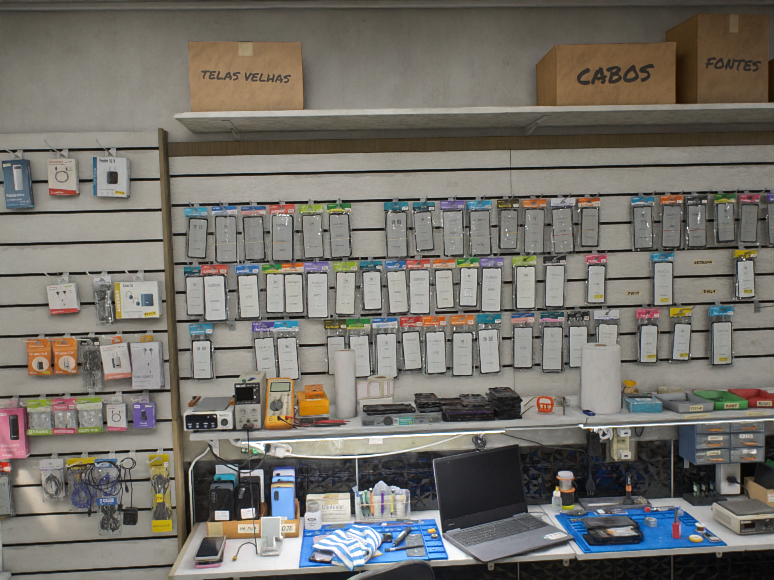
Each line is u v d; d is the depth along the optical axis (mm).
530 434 2630
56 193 2351
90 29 2437
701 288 2615
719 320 2627
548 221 2562
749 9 2576
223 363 2522
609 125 2560
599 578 2675
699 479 2675
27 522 2454
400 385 2568
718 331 2604
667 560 2687
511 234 2528
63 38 2433
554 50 2274
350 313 2529
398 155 2513
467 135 2542
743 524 2311
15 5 2392
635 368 2619
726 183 2595
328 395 2553
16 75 2431
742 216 2594
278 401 2257
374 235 2526
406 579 2091
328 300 2531
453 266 2541
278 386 2302
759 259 2621
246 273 2489
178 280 2493
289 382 2314
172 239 2483
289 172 2510
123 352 2391
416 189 2525
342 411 2340
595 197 2568
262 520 2290
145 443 2462
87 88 2449
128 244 2414
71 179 2351
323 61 2493
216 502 2397
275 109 2228
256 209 2480
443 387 2578
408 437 2602
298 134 2504
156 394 2453
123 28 2443
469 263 2534
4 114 2437
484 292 2555
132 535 2480
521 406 2444
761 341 2643
